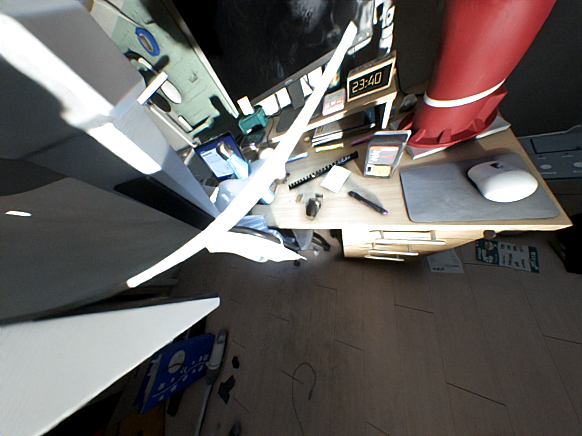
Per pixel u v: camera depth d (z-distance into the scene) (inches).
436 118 12.86
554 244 24.74
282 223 19.30
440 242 13.69
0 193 35.63
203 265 67.09
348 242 24.18
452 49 9.75
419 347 27.02
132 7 17.24
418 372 25.83
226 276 57.40
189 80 21.78
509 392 21.28
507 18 7.95
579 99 18.09
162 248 2.04
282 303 42.45
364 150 18.29
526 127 21.70
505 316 24.23
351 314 33.85
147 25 18.42
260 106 25.71
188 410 41.51
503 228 10.28
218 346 41.51
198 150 25.87
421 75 18.59
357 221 14.75
